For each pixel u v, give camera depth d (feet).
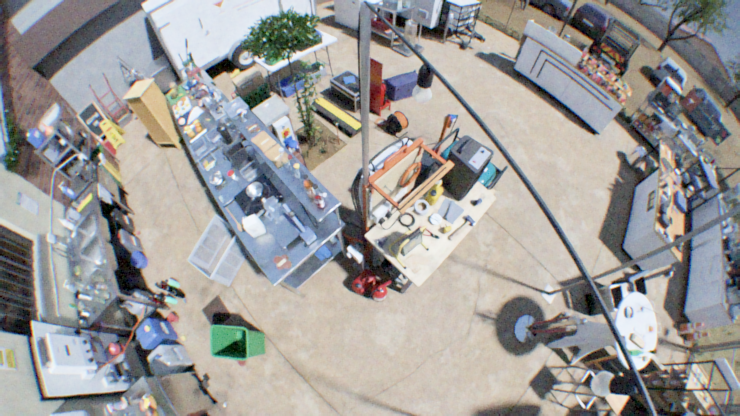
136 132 11.693
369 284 8.119
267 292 8.347
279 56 6.479
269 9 12.329
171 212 9.440
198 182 10.180
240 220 6.350
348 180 10.474
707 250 7.678
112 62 9.568
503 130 12.276
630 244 8.873
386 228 6.593
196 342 7.216
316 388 7.004
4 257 2.315
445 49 15.620
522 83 14.560
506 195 10.517
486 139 11.883
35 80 5.068
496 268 9.083
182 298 7.834
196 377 6.617
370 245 9.324
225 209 6.467
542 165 11.432
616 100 10.440
